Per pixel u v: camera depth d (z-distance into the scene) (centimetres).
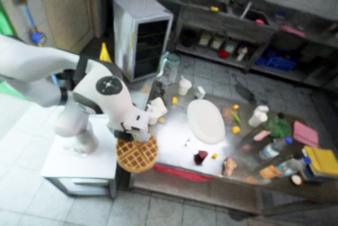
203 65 288.0
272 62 288.6
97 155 103.5
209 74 276.0
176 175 147.2
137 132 58.9
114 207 139.9
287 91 290.7
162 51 219.7
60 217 129.2
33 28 134.6
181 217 145.1
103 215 135.2
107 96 43.7
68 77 175.6
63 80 167.2
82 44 245.5
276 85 295.2
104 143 109.0
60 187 112.7
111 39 281.6
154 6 190.3
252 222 153.8
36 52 51.2
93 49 256.9
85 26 243.6
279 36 307.0
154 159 69.1
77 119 74.8
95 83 45.2
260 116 109.1
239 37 258.5
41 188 137.9
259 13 268.4
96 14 247.3
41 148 156.5
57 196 136.8
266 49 304.9
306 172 98.5
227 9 247.1
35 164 147.5
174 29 273.4
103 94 43.6
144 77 237.0
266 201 168.1
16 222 122.7
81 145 95.2
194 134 102.1
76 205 135.6
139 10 177.0
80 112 76.7
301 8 270.6
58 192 138.5
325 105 286.9
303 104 277.1
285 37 306.8
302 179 97.5
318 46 310.1
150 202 147.4
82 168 97.4
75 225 128.1
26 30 135.7
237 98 253.8
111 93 43.9
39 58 51.1
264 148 100.3
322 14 272.5
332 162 97.9
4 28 121.7
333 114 276.0
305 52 321.7
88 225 129.6
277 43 316.9
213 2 266.6
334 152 226.0
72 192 128.9
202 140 100.1
